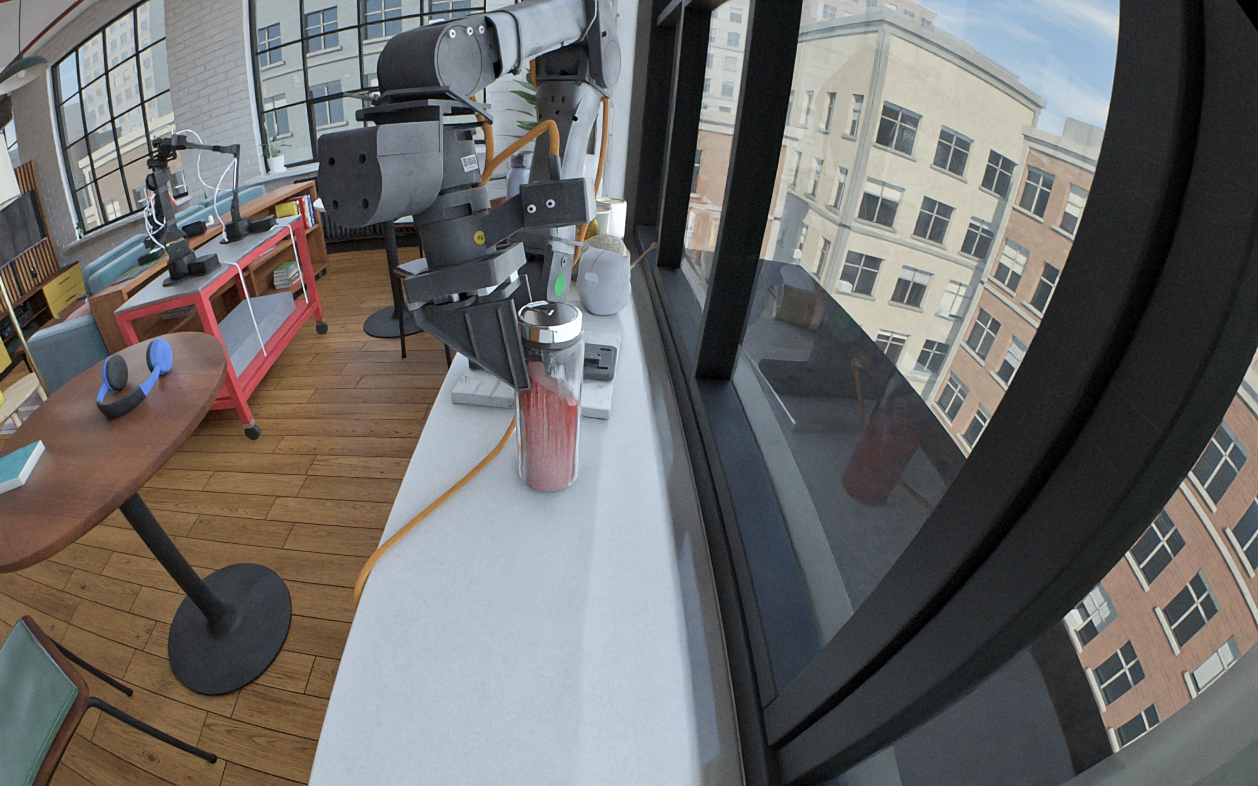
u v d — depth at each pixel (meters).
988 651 0.119
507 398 0.546
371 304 2.660
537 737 0.299
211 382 0.707
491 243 0.327
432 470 0.478
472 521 0.432
